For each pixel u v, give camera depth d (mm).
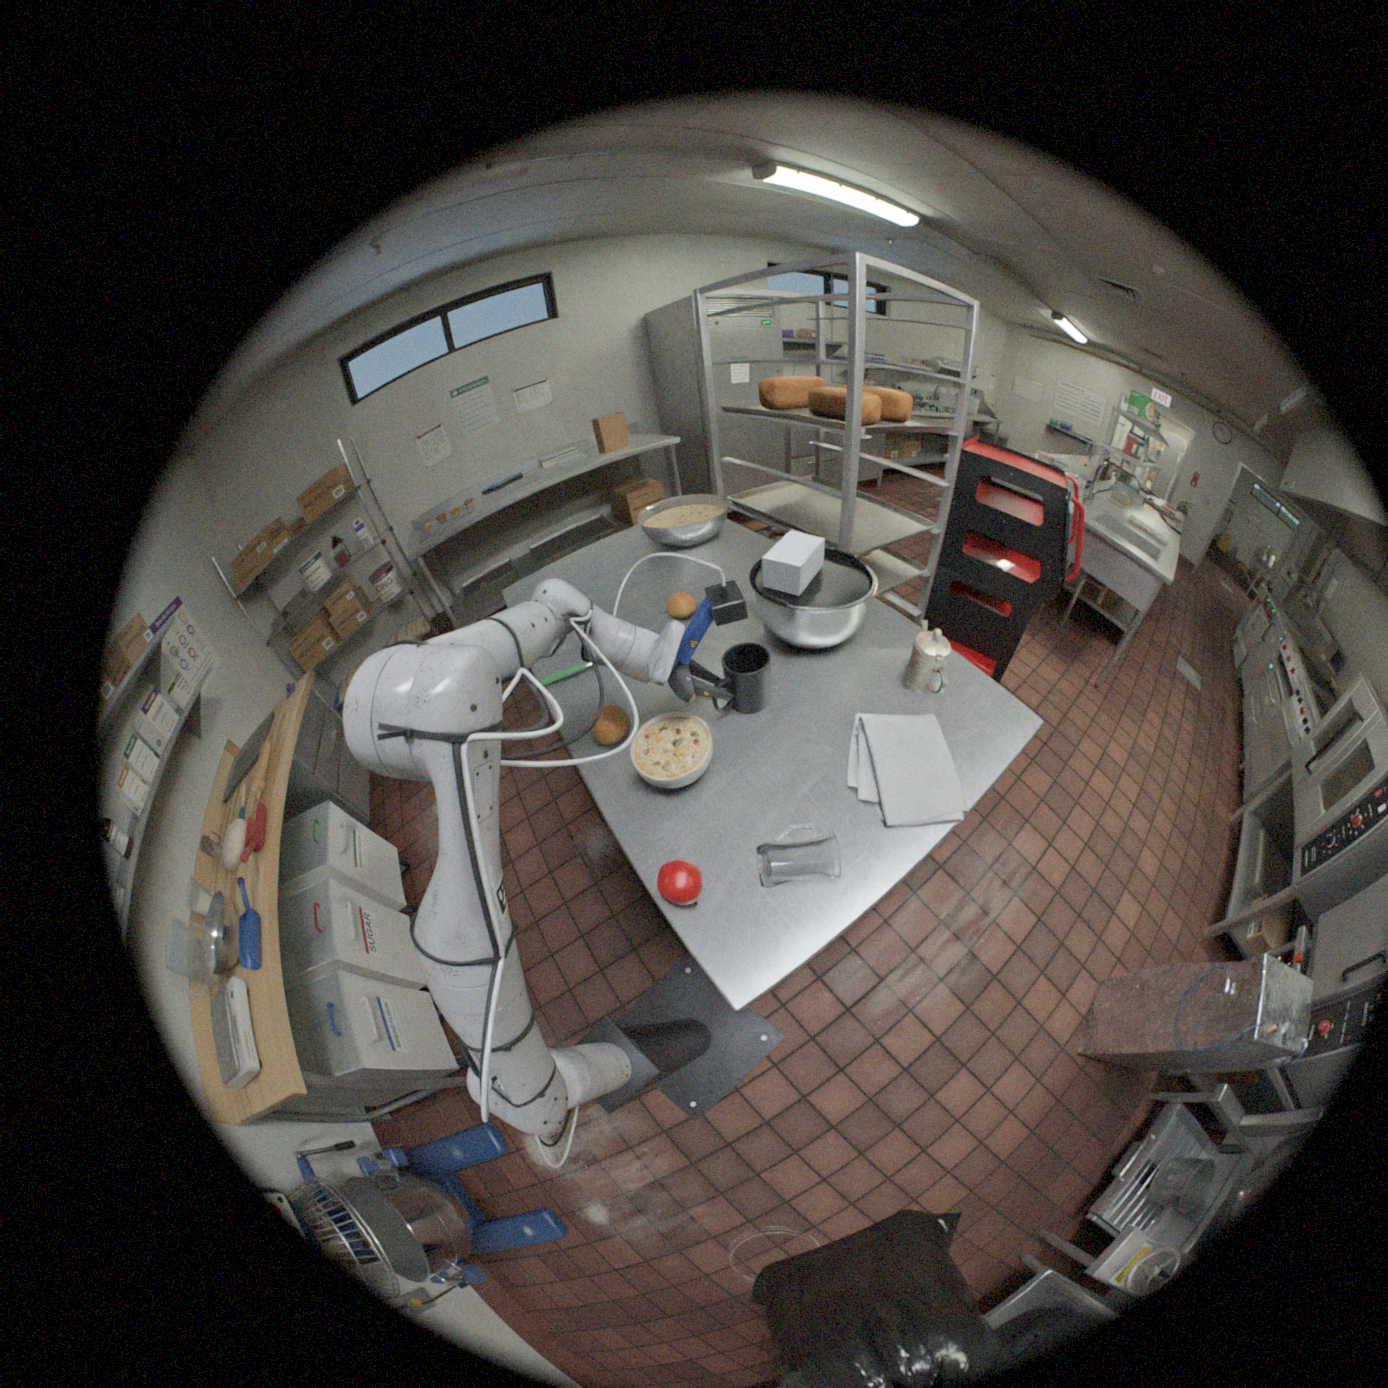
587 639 454
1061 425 3776
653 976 1255
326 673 1921
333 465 1103
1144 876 1279
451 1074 939
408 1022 811
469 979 212
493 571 2404
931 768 622
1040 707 1863
